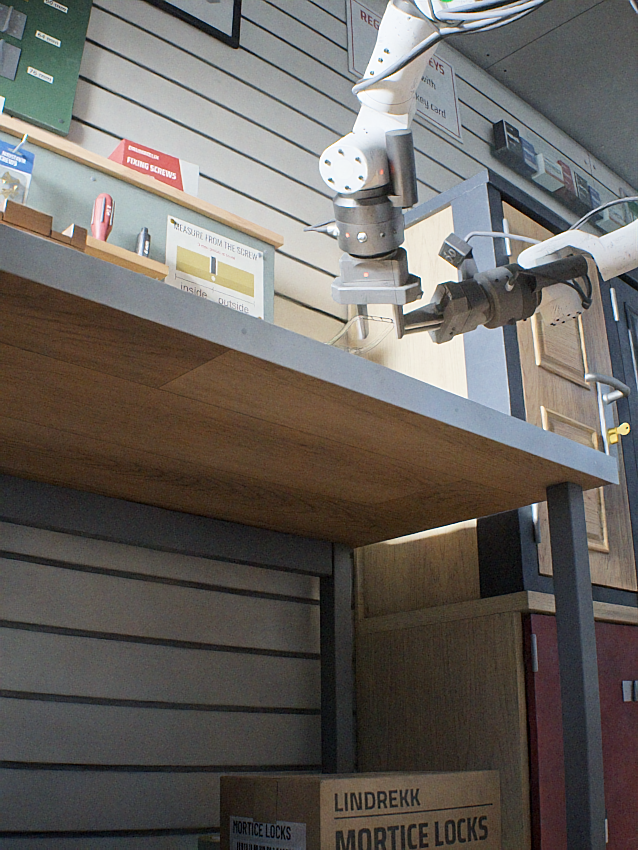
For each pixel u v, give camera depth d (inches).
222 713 56.78
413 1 37.34
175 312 31.72
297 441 43.27
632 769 60.55
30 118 57.67
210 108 70.88
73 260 29.28
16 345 32.81
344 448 44.31
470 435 42.75
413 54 38.61
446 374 66.35
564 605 48.29
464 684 57.96
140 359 34.24
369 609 66.65
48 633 50.20
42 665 49.38
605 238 52.49
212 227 56.92
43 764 48.04
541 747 53.86
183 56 70.34
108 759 50.45
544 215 71.43
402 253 47.04
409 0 37.32
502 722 55.03
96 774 49.64
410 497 52.71
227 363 34.73
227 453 44.84
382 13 93.61
